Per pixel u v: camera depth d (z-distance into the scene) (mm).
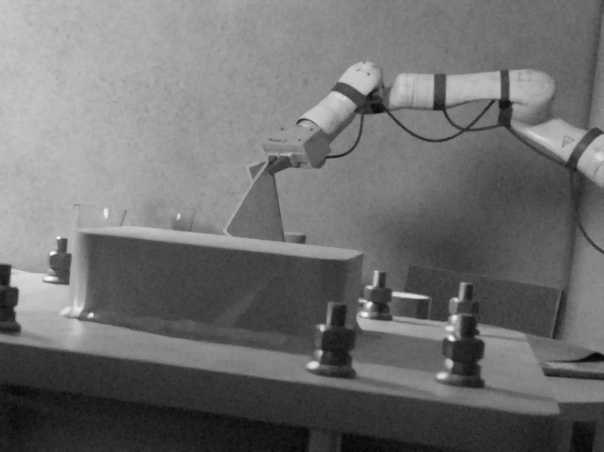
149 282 798
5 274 723
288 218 2728
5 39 2337
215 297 788
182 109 2556
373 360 751
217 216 2631
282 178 2707
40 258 2426
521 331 2372
